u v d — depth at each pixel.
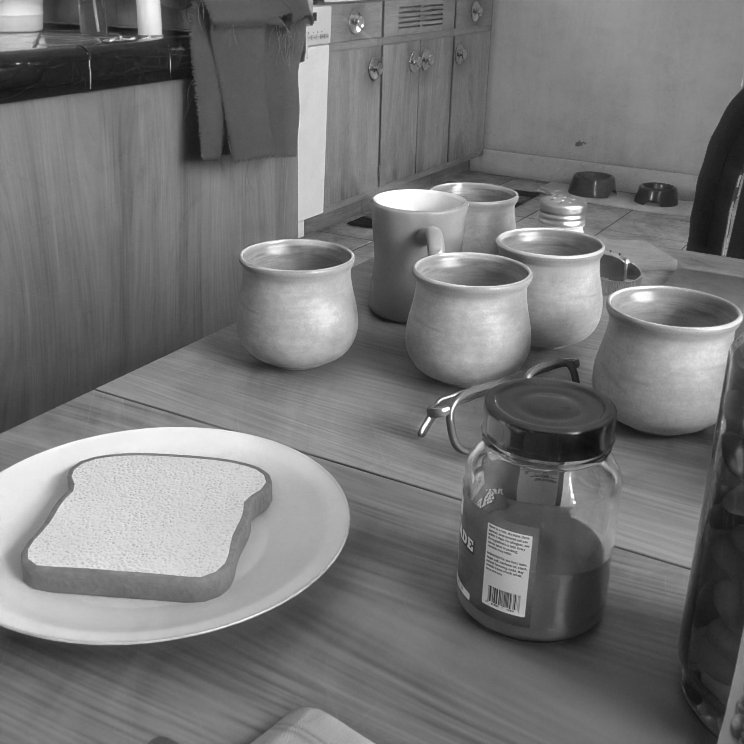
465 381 0.682
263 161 1.561
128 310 1.363
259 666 0.426
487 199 0.948
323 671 0.424
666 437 0.639
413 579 0.487
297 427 0.639
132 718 0.395
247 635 0.445
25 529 0.504
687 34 4.382
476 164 5.088
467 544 0.445
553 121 4.813
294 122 1.495
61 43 1.277
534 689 0.416
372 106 3.965
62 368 1.277
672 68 4.460
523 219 4.201
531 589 0.428
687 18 4.361
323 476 0.542
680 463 0.606
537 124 4.858
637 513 0.550
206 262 1.490
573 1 4.581
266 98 1.383
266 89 1.451
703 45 4.364
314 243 0.749
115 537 0.478
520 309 0.679
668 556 0.512
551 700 0.411
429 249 0.765
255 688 0.413
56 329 1.254
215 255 1.505
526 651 0.439
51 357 1.256
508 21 4.764
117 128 1.272
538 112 4.836
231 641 0.440
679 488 0.578
